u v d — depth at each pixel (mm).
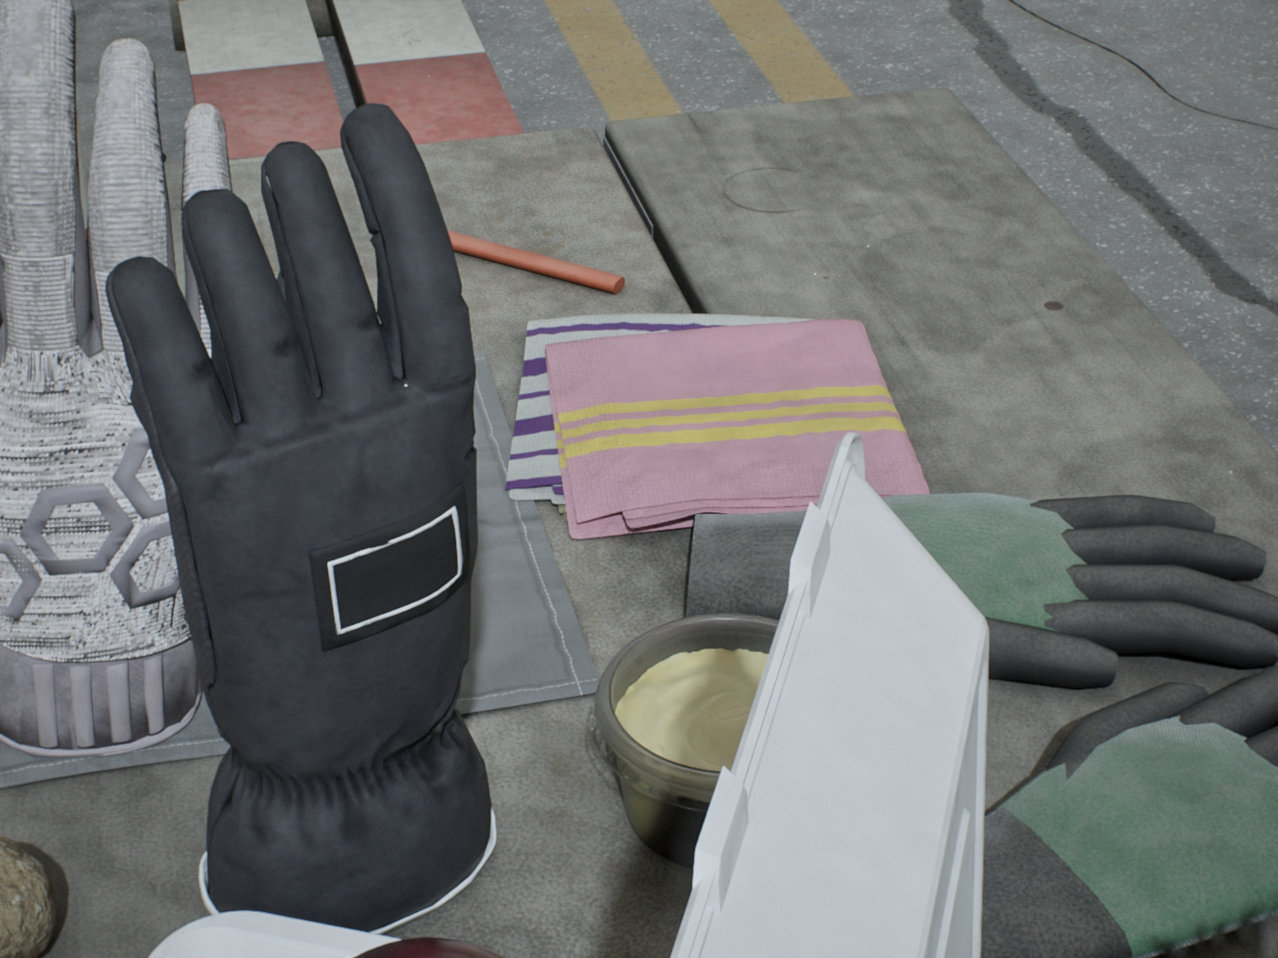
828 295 1096
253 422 605
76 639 761
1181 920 696
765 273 1116
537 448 967
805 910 388
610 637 857
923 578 481
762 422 970
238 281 597
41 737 784
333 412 614
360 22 3110
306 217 607
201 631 631
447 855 712
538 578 889
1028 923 695
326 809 678
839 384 996
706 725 751
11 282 704
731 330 1030
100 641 763
